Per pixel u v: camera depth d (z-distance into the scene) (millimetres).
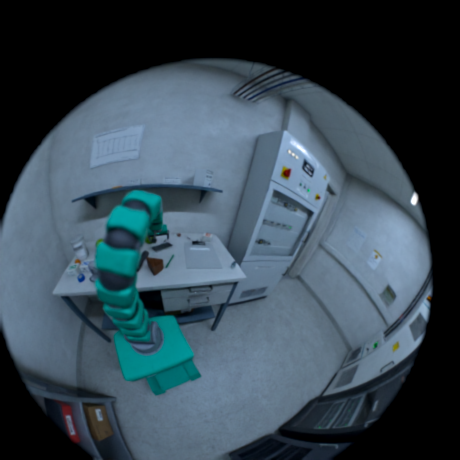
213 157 676
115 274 197
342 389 438
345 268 1445
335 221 1473
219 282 718
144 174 617
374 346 500
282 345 1303
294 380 930
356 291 1226
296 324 1582
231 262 862
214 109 338
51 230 392
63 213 435
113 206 676
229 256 918
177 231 1049
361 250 1083
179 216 959
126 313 262
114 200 649
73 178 317
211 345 1213
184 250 865
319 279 2025
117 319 286
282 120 396
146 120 290
